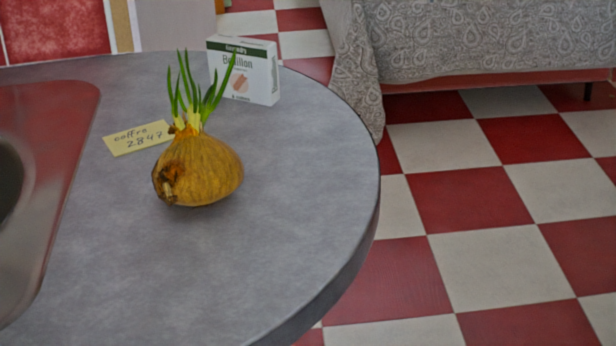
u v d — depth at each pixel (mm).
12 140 837
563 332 1766
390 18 2441
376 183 725
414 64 2487
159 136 823
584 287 1901
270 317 572
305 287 600
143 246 656
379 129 2565
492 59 2570
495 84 2678
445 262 2028
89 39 1023
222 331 560
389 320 1848
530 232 2120
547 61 2586
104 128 851
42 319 577
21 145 823
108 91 938
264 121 845
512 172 2399
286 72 956
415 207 2258
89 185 747
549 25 2514
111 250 652
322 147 789
